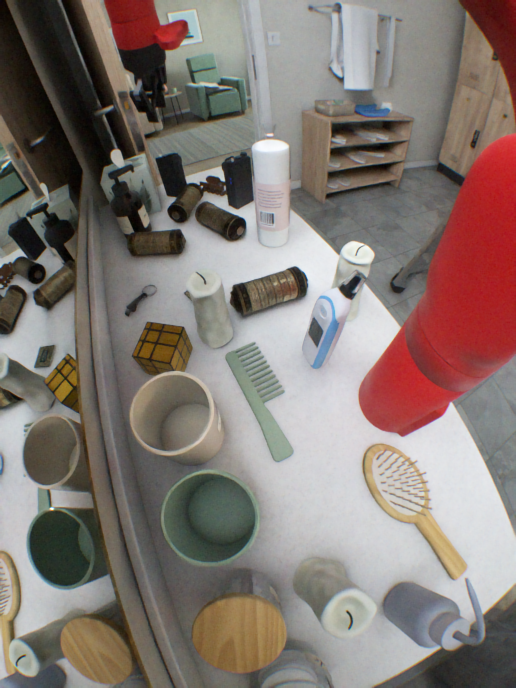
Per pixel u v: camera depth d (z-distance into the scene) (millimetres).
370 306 385
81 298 414
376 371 266
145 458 331
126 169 474
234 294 396
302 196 1860
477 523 185
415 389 198
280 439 308
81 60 893
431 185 1754
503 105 832
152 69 331
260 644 129
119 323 464
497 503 186
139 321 457
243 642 132
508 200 70
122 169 471
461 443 245
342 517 246
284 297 393
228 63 3499
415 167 1953
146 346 356
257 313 419
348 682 125
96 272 494
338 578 163
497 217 80
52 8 605
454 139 1469
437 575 171
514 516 533
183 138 3109
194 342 413
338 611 128
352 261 297
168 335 358
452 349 144
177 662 154
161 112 4036
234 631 139
